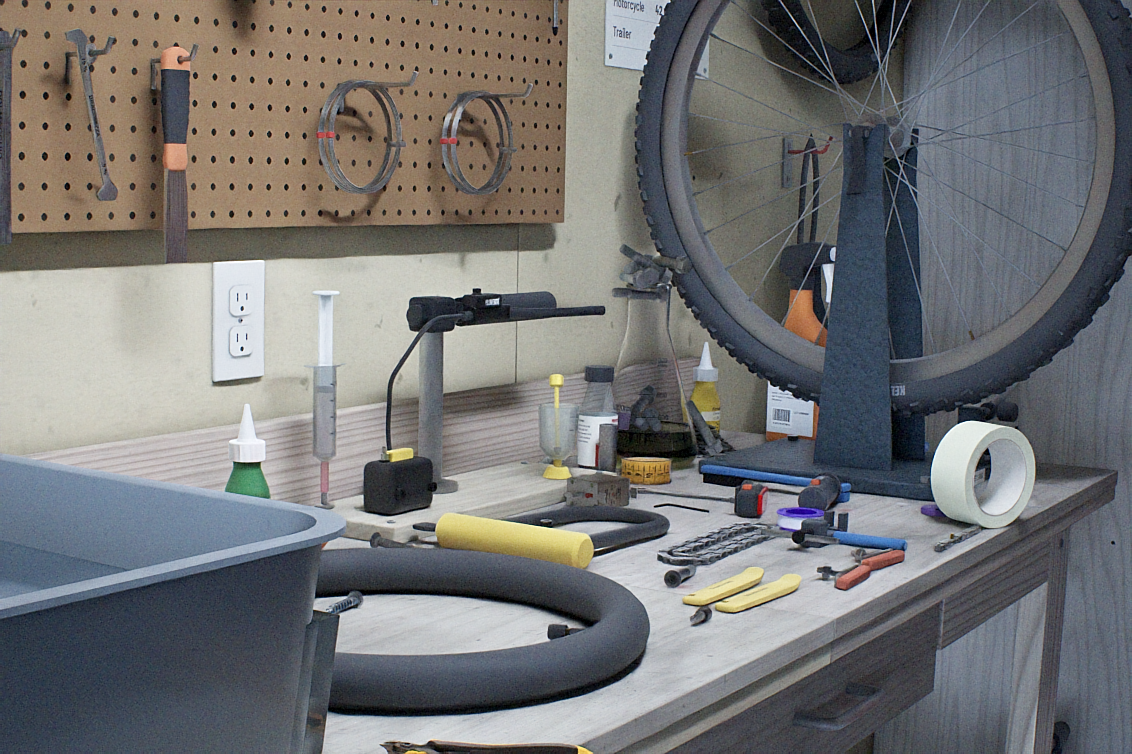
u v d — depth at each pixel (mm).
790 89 2617
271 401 1687
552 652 1100
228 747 864
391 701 1058
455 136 1806
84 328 1474
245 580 855
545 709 1085
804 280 2052
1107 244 1807
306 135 1662
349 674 1057
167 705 820
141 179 1483
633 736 1072
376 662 1062
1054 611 2058
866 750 3111
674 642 1255
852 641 1372
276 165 1629
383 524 1585
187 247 1573
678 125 2109
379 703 1058
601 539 1544
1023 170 2898
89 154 1429
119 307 1507
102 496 1037
